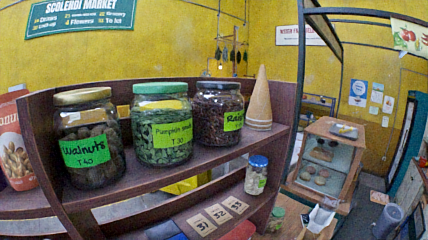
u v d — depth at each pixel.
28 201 0.100
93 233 0.230
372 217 1.285
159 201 1.982
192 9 3.037
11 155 0.097
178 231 0.426
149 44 2.676
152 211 0.438
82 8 1.613
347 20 1.142
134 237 0.370
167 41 2.896
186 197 0.523
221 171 2.847
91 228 0.235
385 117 2.041
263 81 0.500
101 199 0.185
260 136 0.463
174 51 3.052
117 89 0.317
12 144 0.100
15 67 0.993
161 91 0.253
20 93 0.122
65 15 1.440
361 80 2.373
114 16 2.060
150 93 0.250
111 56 2.271
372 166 2.291
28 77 1.258
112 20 2.062
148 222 0.434
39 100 0.133
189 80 0.439
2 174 0.079
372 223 1.186
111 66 2.317
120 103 0.328
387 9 1.434
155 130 0.254
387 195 1.520
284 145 0.594
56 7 1.251
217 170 2.875
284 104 0.573
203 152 0.357
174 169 0.284
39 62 1.365
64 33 1.562
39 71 1.405
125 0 2.078
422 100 1.017
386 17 0.417
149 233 0.398
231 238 0.614
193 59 3.388
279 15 3.484
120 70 2.445
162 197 2.071
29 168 0.131
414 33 0.289
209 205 0.562
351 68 2.497
